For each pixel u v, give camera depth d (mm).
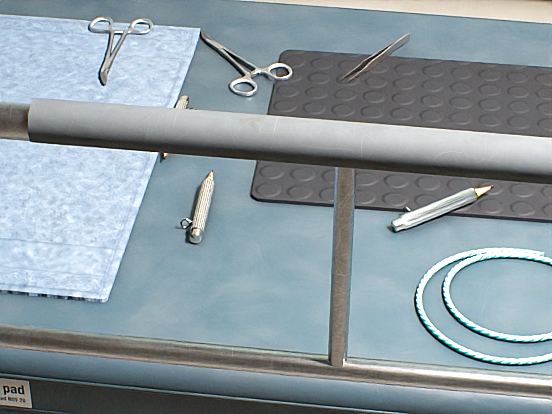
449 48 1629
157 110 998
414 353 1227
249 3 1707
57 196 1394
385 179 1420
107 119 995
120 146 1002
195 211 1366
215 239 1350
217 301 1279
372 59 1590
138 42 1626
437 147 973
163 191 1409
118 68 1581
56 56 1601
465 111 1519
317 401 1209
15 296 1282
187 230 1360
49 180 1415
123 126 993
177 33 1642
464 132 979
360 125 985
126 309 1270
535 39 1647
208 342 1237
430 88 1554
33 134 1003
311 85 1556
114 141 998
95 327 1251
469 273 1313
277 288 1294
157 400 1230
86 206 1382
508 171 970
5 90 1545
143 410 1239
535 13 1863
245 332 1247
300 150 983
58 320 1257
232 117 992
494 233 1360
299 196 1397
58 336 1119
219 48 1614
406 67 1588
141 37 1635
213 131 987
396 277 1308
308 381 1207
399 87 1555
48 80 1561
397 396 1199
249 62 1588
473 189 1381
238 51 1619
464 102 1532
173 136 991
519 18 1870
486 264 1323
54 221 1363
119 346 1113
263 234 1356
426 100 1535
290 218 1376
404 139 976
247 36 1646
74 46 1618
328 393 1205
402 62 1596
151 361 1116
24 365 1232
